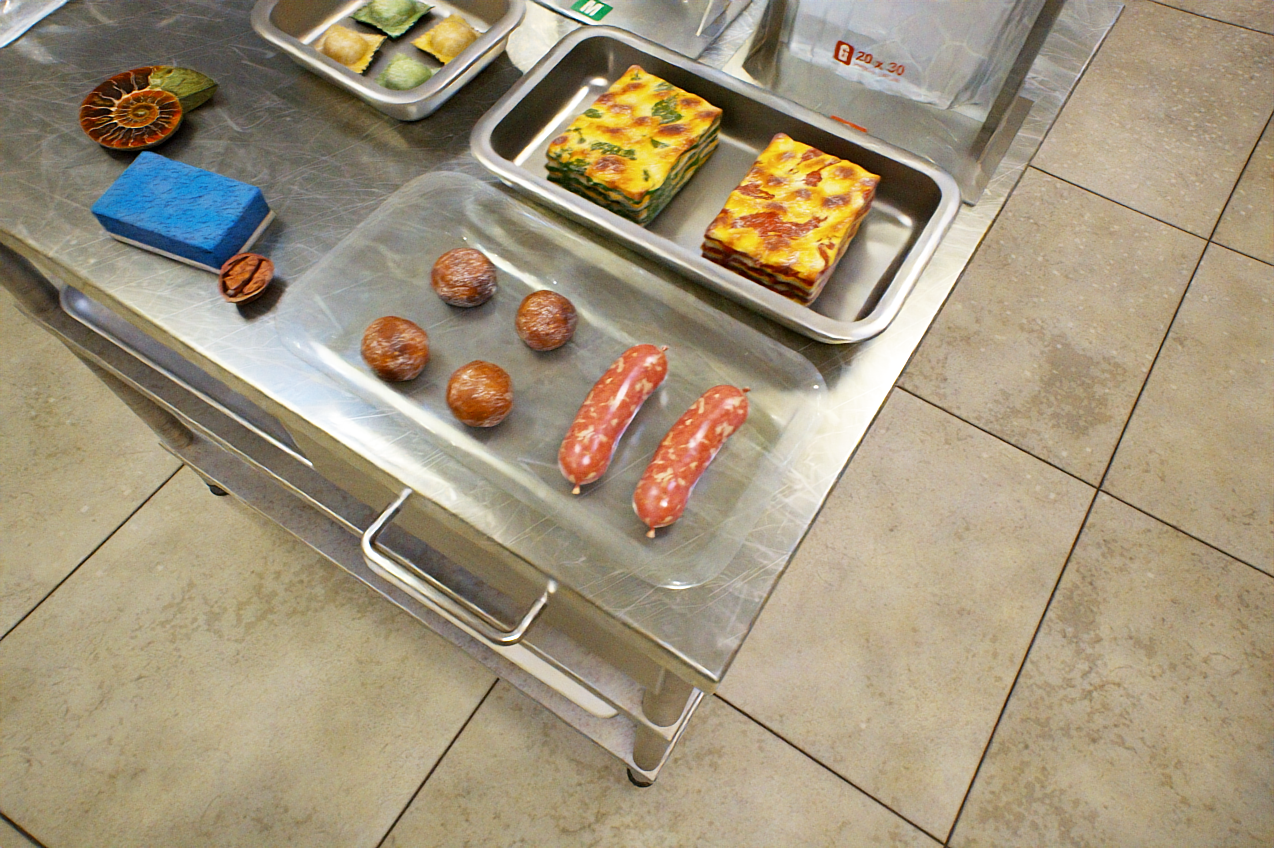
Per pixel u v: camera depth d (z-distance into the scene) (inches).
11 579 53.95
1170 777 50.09
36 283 37.67
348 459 22.25
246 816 47.93
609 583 19.70
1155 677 52.72
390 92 24.85
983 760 50.24
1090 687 52.33
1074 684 52.39
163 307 23.03
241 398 36.98
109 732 49.86
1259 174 72.54
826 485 21.01
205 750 49.48
